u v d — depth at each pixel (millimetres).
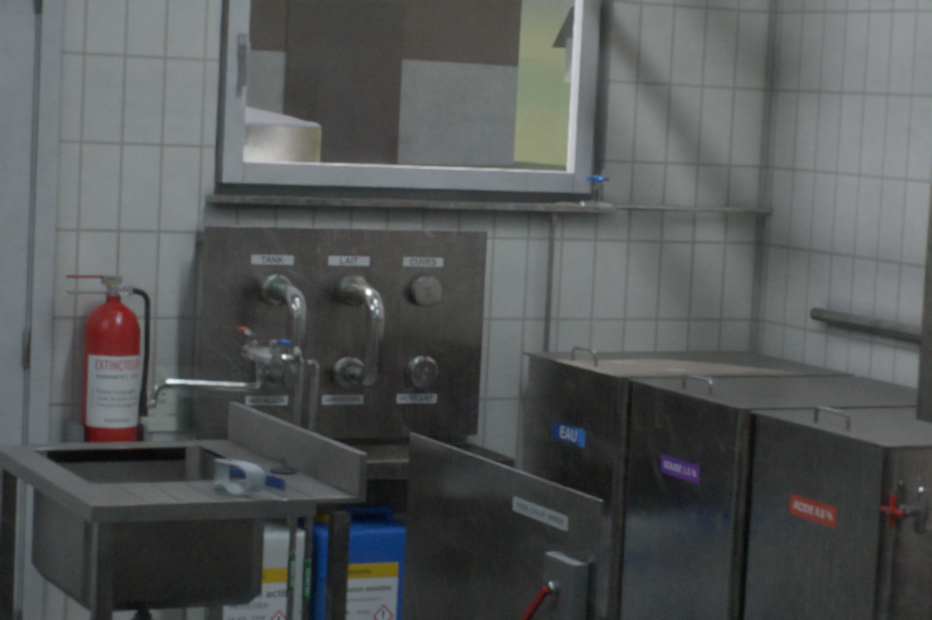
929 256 5509
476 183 7290
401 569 6885
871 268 7198
